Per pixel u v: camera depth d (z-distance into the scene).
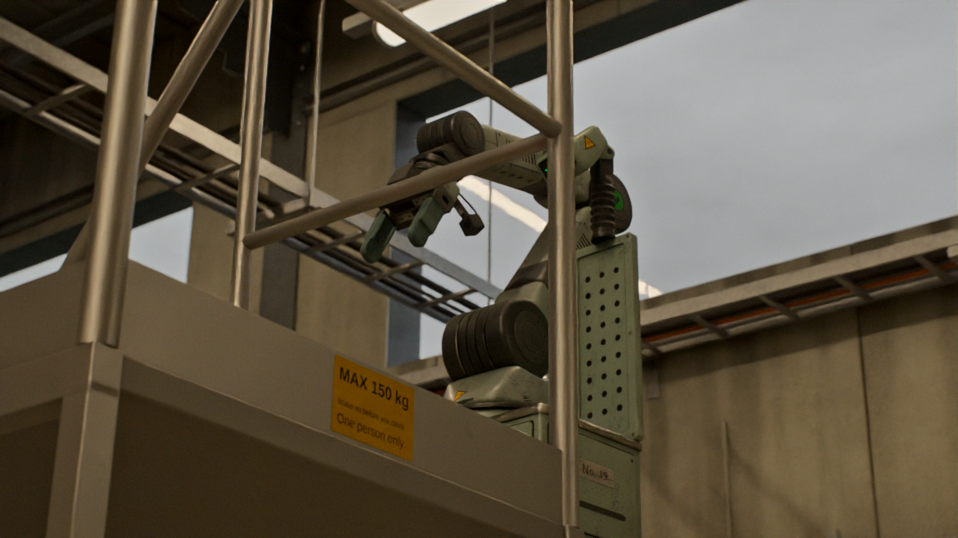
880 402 5.910
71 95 4.728
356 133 8.163
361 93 8.217
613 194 2.315
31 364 1.263
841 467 5.917
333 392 1.440
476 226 2.230
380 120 8.086
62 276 1.301
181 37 9.374
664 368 6.540
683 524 6.240
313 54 8.585
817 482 5.955
